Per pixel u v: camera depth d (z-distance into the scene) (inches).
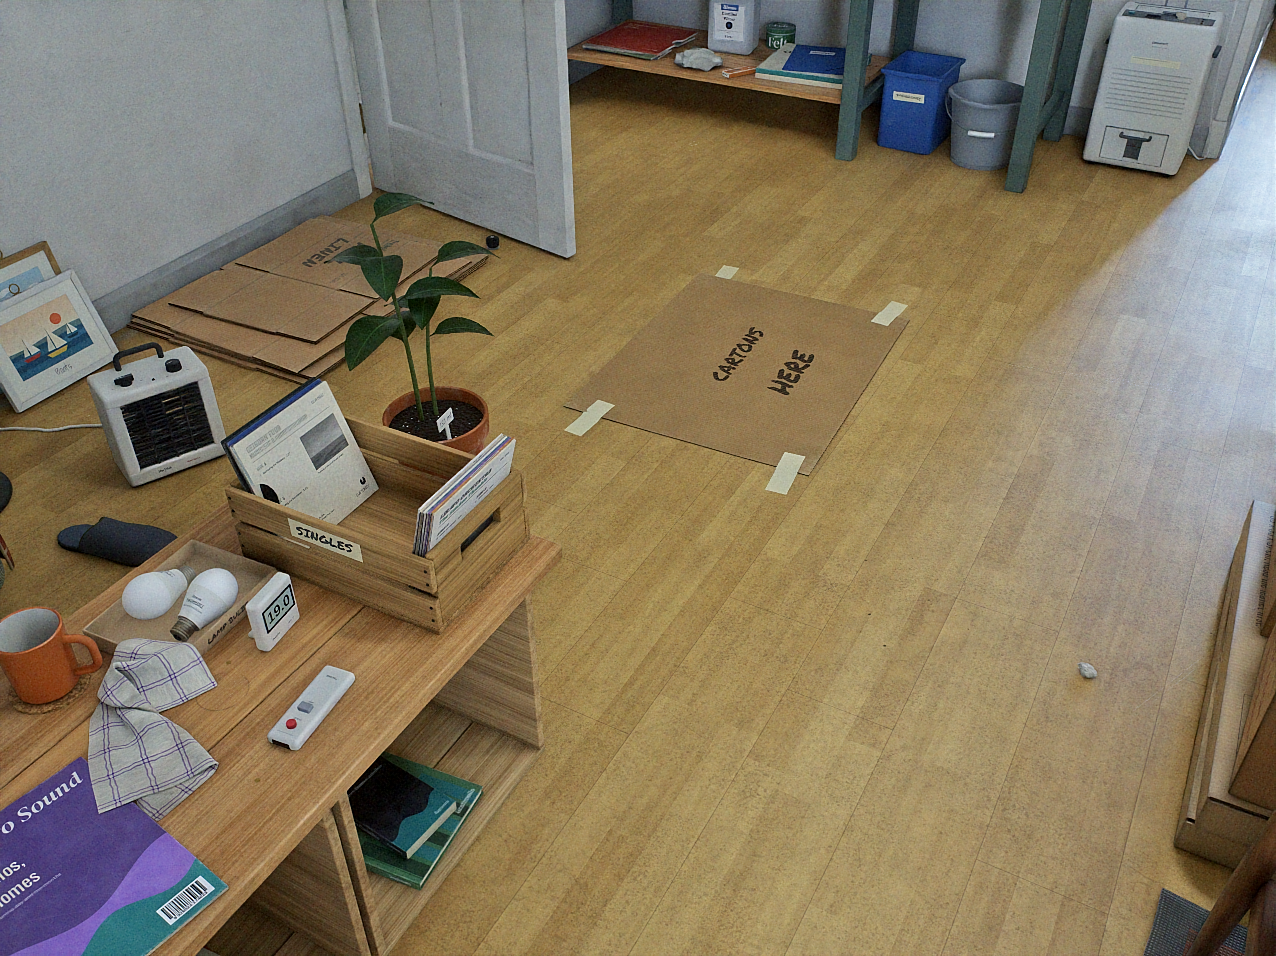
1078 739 75.30
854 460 100.45
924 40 166.91
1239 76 149.48
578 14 179.82
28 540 92.23
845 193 147.36
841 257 132.54
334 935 61.16
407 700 55.07
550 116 122.77
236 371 112.95
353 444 66.33
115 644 56.75
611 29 176.22
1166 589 86.89
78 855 48.00
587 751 74.69
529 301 124.32
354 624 59.27
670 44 169.81
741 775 73.07
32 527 93.56
